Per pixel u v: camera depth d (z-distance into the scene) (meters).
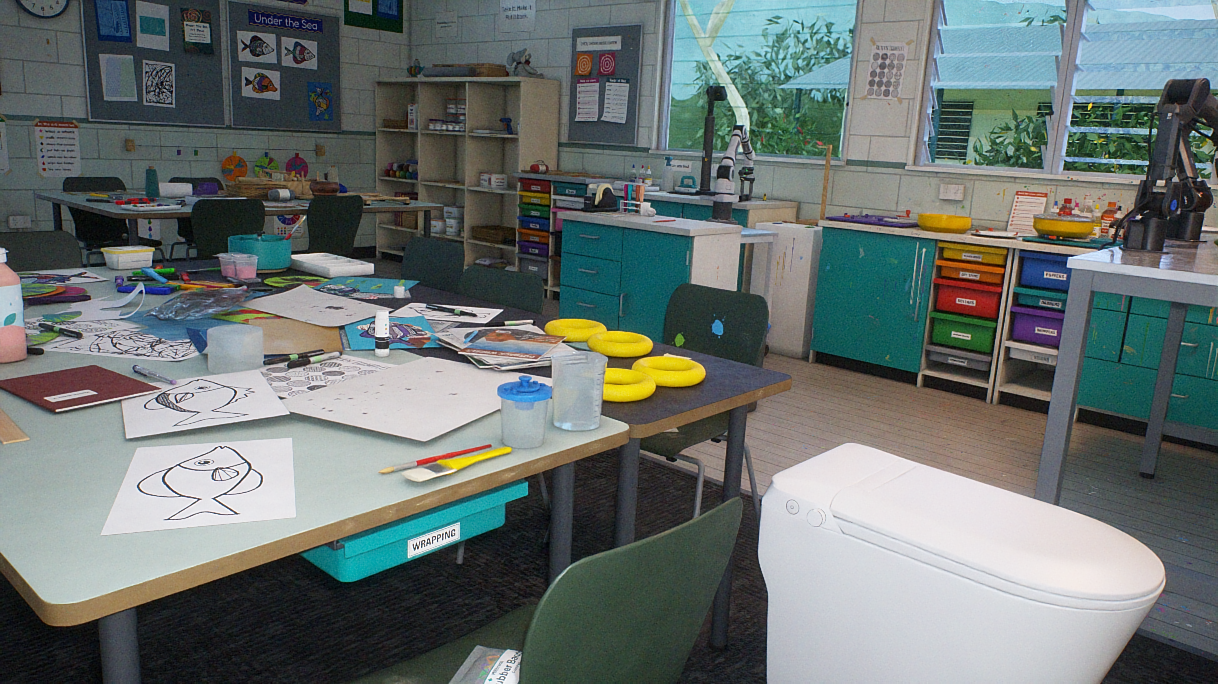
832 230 4.515
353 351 1.887
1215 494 3.112
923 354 4.297
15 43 5.490
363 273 2.852
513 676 1.160
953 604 1.508
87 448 1.266
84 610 0.875
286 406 1.458
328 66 7.039
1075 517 1.631
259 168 6.727
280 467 1.232
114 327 1.983
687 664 1.932
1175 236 2.709
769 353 4.886
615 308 4.059
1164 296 1.934
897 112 4.801
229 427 1.383
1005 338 4.029
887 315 4.375
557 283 6.171
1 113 5.502
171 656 1.864
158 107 6.159
